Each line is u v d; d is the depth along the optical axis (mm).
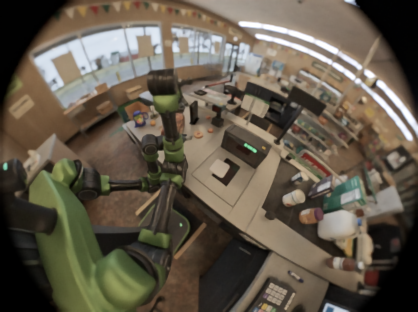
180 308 517
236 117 889
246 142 544
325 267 249
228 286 380
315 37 1441
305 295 189
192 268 823
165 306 507
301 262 298
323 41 1368
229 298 287
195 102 717
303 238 372
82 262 73
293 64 4713
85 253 91
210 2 1331
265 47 5004
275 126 2518
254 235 398
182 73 3578
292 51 4113
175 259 862
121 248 150
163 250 219
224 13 1994
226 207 482
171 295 603
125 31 1213
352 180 338
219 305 278
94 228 268
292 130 1672
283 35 2611
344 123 887
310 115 1256
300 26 1318
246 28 3253
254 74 6588
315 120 1207
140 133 729
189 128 794
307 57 3755
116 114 2358
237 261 546
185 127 798
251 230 411
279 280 267
